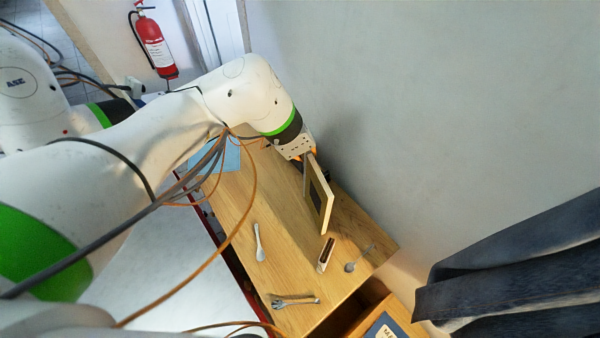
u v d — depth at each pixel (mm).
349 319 1288
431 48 417
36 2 4253
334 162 891
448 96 431
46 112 353
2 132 337
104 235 174
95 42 1509
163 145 295
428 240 658
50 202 164
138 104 488
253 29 931
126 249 728
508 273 337
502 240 343
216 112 395
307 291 667
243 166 953
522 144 372
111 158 222
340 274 699
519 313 347
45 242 153
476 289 382
